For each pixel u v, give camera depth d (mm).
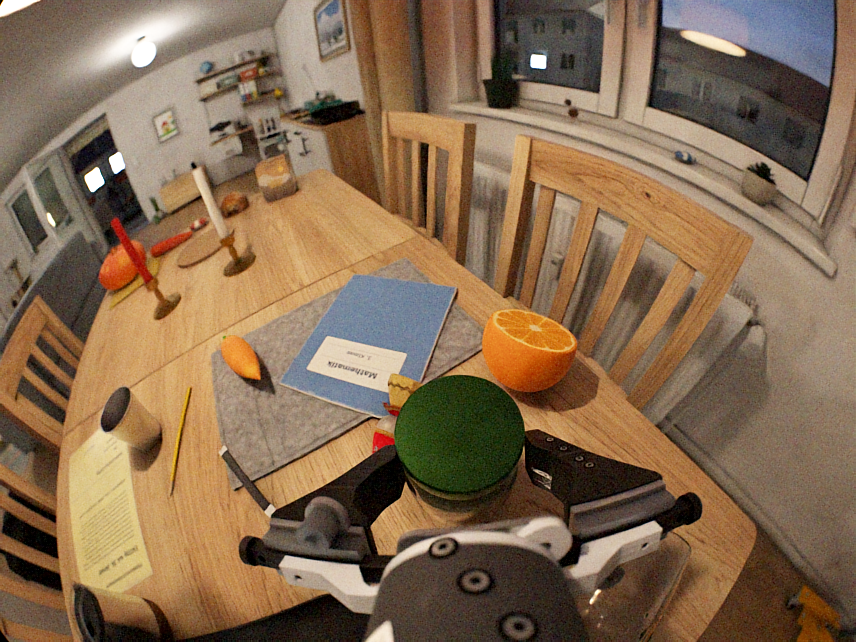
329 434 298
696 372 649
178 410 318
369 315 415
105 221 3045
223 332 421
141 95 2179
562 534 67
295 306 452
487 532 67
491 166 1014
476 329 391
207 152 3486
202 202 3370
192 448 280
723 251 256
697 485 219
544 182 475
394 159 876
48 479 606
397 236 573
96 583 105
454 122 562
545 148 434
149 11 747
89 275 1579
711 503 200
